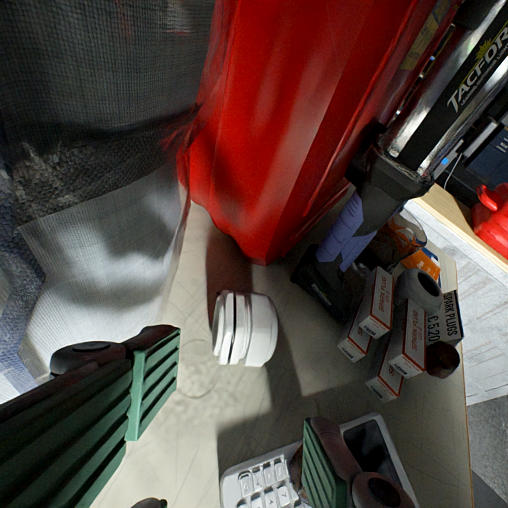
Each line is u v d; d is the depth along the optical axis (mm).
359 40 135
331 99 155
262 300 223
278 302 305
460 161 5785
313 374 267
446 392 321
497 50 147
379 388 271
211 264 301
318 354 283
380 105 242
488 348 1096
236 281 300
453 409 309
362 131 246
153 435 189
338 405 257
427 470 252
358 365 295
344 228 258
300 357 273
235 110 196
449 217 982
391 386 261
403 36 157
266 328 208
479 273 987
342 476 63
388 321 275
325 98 155
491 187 5376
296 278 324
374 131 264
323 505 68
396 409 279
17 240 72
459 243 976
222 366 237
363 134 258
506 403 1688
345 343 287
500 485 1313
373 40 139
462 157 5931
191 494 178
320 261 296
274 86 167
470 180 5057
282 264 346
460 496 249
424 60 299
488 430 1496
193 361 230
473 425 1476
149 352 63
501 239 908
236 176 230
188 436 196
